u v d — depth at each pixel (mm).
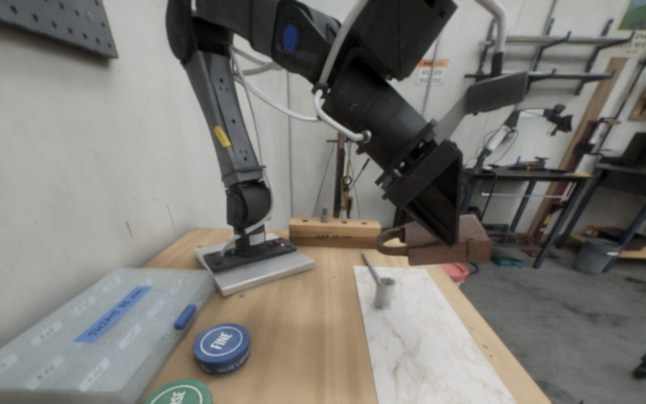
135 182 526
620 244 2314
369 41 222
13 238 323
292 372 311
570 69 2201
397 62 225
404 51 219
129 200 512
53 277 373
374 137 264
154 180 583
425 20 202
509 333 1690
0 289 312
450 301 447
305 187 2819
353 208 2914
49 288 368
